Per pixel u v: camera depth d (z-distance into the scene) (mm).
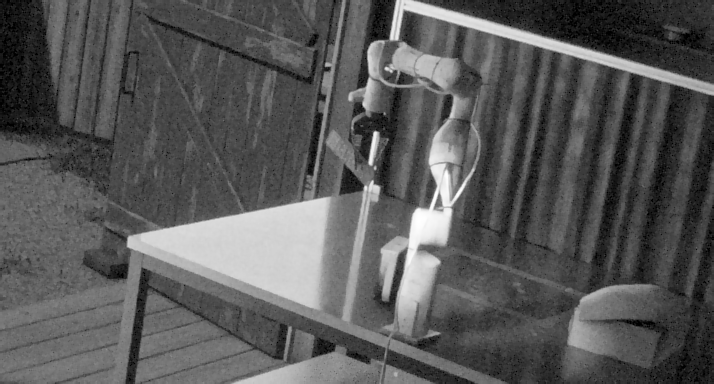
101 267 7725
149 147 7599
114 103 9654
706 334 5470
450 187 4929
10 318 7019
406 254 5241
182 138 7431
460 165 4961
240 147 7162
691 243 5827
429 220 4891
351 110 6769
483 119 6189
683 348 5299
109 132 9696
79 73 9768
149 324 7226
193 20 7308
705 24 7648
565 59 5997
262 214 5927
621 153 5922
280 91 6972
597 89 5937
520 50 6094
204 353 7017
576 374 4923
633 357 5081
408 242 4967
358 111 6972
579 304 5552
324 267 5483
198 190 7373
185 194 7434
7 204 8488
